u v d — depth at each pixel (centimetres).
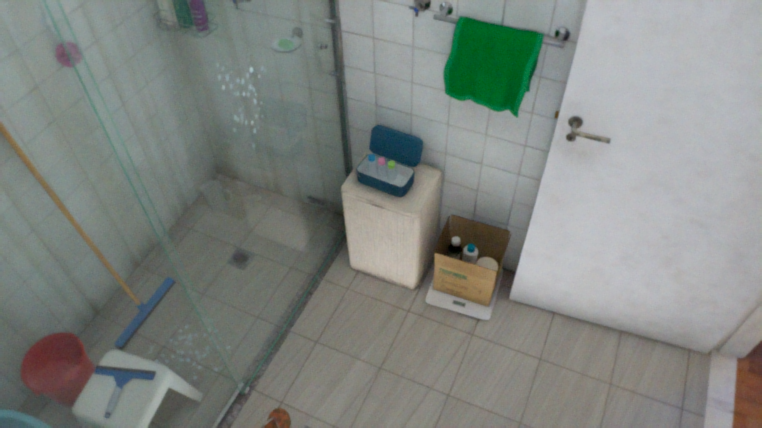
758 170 158.9
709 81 145.3
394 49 199.9
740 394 218.4
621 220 193.3
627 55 149.0
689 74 146.1
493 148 213.7
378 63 207.5
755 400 216.3
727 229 179.0
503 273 261.9
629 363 229.9
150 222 140.7
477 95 187.8
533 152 206.9
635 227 193.3
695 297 207.8
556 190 194.1
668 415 214.3
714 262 191.6
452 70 185.8
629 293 219.7
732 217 174.8
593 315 238.3
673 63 145.6
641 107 158.9
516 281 239.8
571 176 187.2
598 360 231.4
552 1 162.7
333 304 252.6
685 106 153.4
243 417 218.5
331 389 226.0
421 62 199.1
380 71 209.9
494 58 176.5
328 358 235.1
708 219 179.0
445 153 226.6
